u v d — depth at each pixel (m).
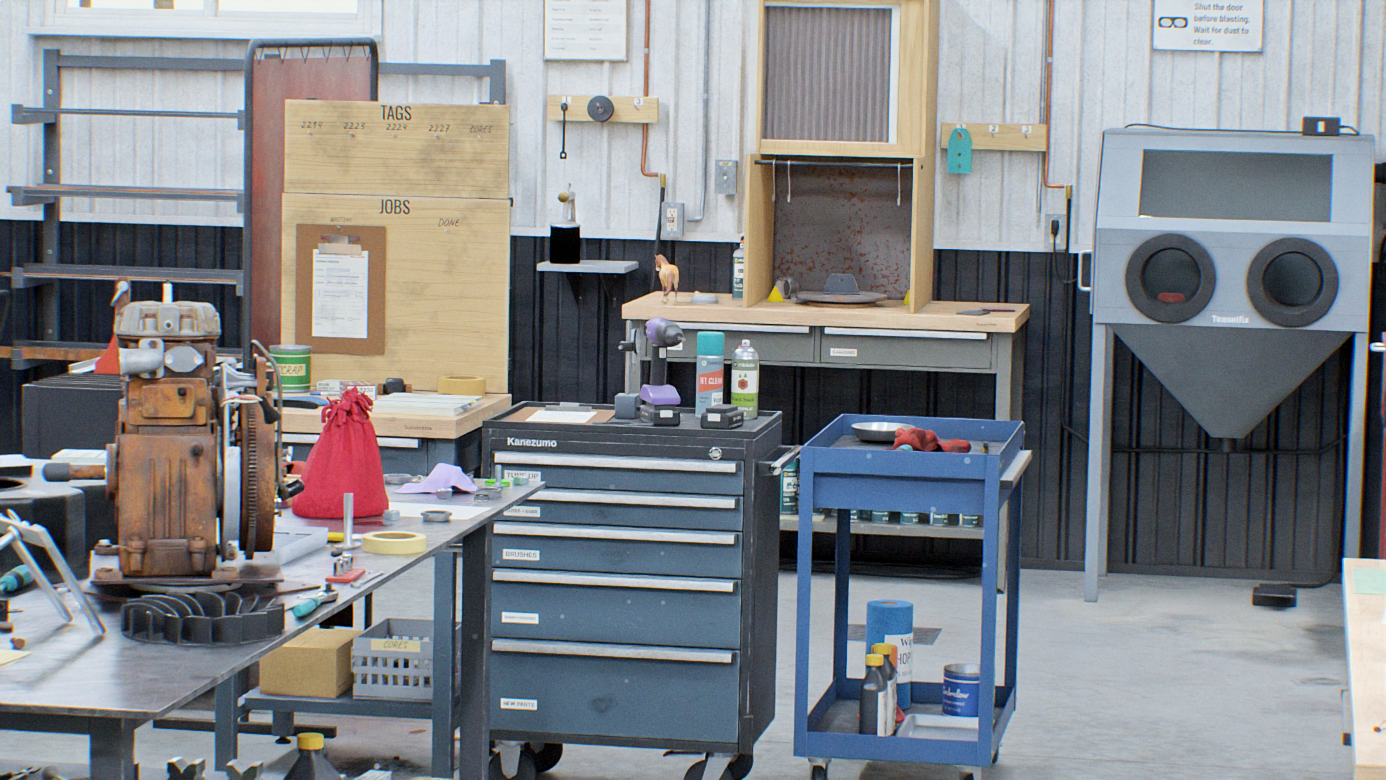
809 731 8.405
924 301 11.666
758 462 8.107
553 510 8.151
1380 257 11.365
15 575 5.650
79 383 9.243
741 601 8.105
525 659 8.198
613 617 8.152
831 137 11.592
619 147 12.057
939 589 11.474
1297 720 9.426
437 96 12.149
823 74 11.574
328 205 8.754
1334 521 11.757
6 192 12.250
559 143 12.092
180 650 5.172
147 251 12.383
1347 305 11.039
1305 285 11.636
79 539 5.921
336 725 9.099
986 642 8.084
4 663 5.040
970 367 11.338
